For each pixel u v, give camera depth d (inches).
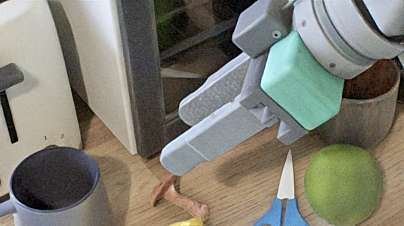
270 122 23.35
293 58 21.46
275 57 22.16
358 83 35.83
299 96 21.64
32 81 31.40
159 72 32.25
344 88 36.03
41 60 31.27
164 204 33.44
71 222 28.86
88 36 33.03
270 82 21.61
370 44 21.20
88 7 31.70
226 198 33.50
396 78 33.29
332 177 30.46
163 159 25.49
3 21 29.99
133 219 32.96
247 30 22.71
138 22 30.12
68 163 31.18
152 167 34.93
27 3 30.67
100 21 31.23
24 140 32.54
